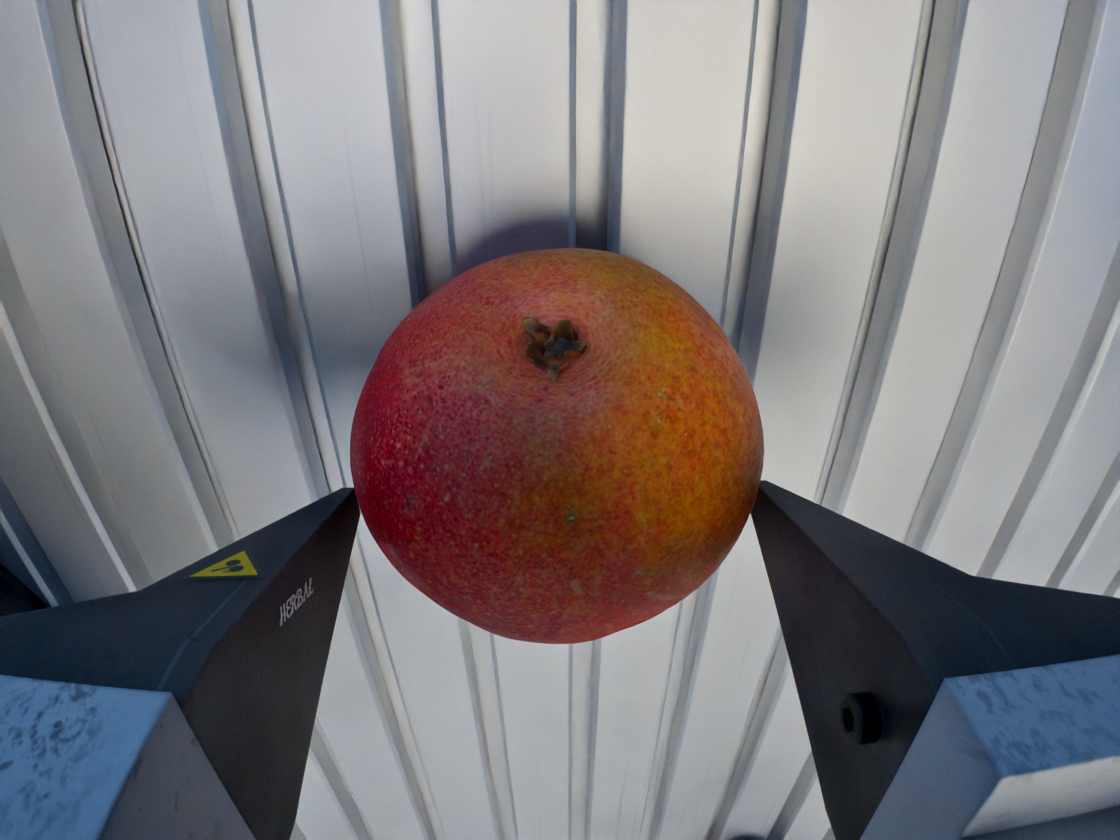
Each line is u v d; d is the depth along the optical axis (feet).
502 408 0.282
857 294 0.482
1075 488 0.614
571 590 0.301
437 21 0.367
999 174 0.432
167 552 0.592
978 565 0.668
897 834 0.204
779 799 0.948
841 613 0.260
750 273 0.504
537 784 0.867
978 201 0.443
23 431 0.507
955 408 0.589
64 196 0.403
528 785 0.868
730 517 0.318
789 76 0.399
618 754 0.831
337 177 0.415
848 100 0.402
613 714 0.775
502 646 0.689
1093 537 0.661
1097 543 0.667
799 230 0.452
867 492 0.596
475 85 0.389
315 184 0.416
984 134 0.415
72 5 0.366
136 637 0.212
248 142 0.427
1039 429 0.567
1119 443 0.584
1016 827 0.168
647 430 0.280
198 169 0.403
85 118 0.393
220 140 0.395
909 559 0.270
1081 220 0.452
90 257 0.429
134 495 0.552
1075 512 0.635
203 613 0.232
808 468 0.575
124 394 0.494
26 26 0.338
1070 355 0.522
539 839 0.975
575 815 1.012
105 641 0.208
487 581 0.297
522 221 0.440
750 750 0.876
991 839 0.166
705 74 0.392
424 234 0.480
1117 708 0.167
